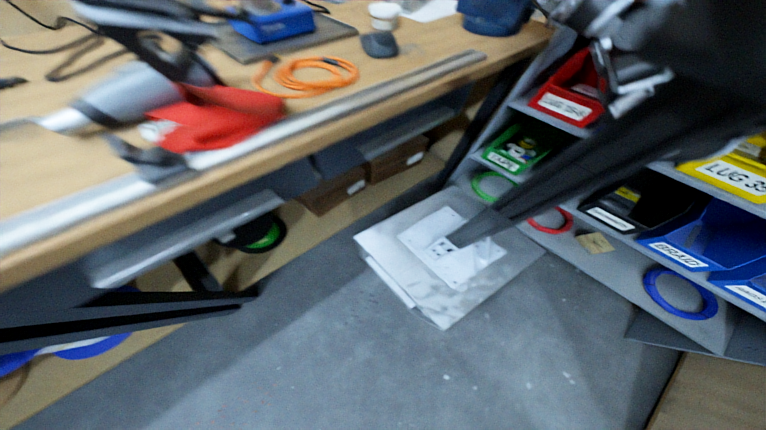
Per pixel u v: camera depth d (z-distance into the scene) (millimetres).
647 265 838
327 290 1029
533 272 1100
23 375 702
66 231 246
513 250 681
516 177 745
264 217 863
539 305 1019
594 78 600
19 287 280
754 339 674
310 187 500
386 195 1120
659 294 756
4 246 223
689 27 111
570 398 844
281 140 326
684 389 797
